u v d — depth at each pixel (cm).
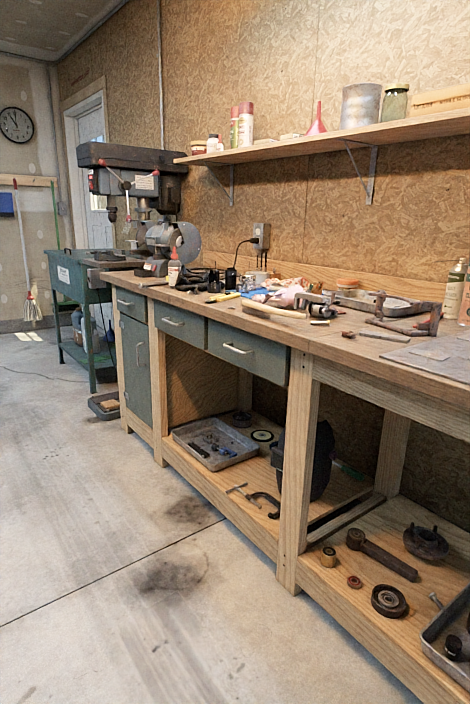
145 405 213.2
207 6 214.4
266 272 195.9
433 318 110.3
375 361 92.4
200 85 230.0
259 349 129.8
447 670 100.1
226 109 216.4
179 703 109.1
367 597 120.8
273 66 186.4
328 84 165.6
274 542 143.8
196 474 181.4
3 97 380.4
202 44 222.7
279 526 139.9
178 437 196.0
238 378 235.0
